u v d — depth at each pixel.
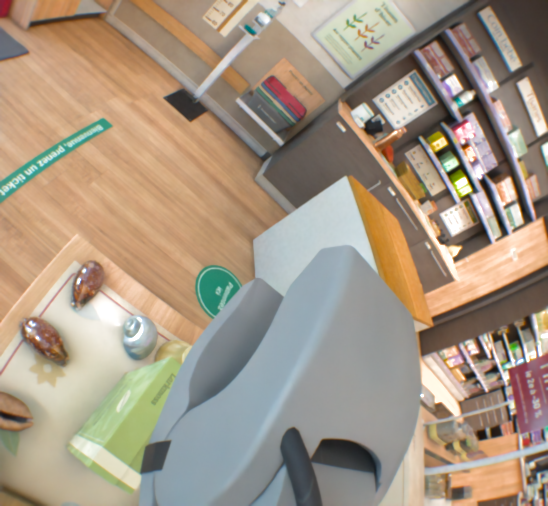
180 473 0.078
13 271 0.863
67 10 1.363
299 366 0.076
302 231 1.636
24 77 1.135
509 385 3.617
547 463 1.956
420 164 2.219
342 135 1.848
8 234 0.890
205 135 2.127
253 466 0.065
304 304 0.098
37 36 1.273
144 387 0.238
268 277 1.732
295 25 1.746
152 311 0.423
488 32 1.319
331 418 0.079
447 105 1.752
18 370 0.253
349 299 0.095
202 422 0.089
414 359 0.116
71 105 1.331
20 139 1.041
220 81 2.166
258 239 1.925
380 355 0.098
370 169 1.961
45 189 1.076
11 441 0.210
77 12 1.490
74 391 0.292
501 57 1.416
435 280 2.474
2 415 0.215
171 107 1.981
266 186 2.332
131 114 1.653
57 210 1.090
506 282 2.846
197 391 0.115
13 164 0.985
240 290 0.160
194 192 1.771
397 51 1.696
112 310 0.378
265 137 2.441
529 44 1.261
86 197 1.222
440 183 2.274
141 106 1.751
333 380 0.081
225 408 0.085
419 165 2.228
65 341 0.312
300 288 0.109
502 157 1.927
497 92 1.606
